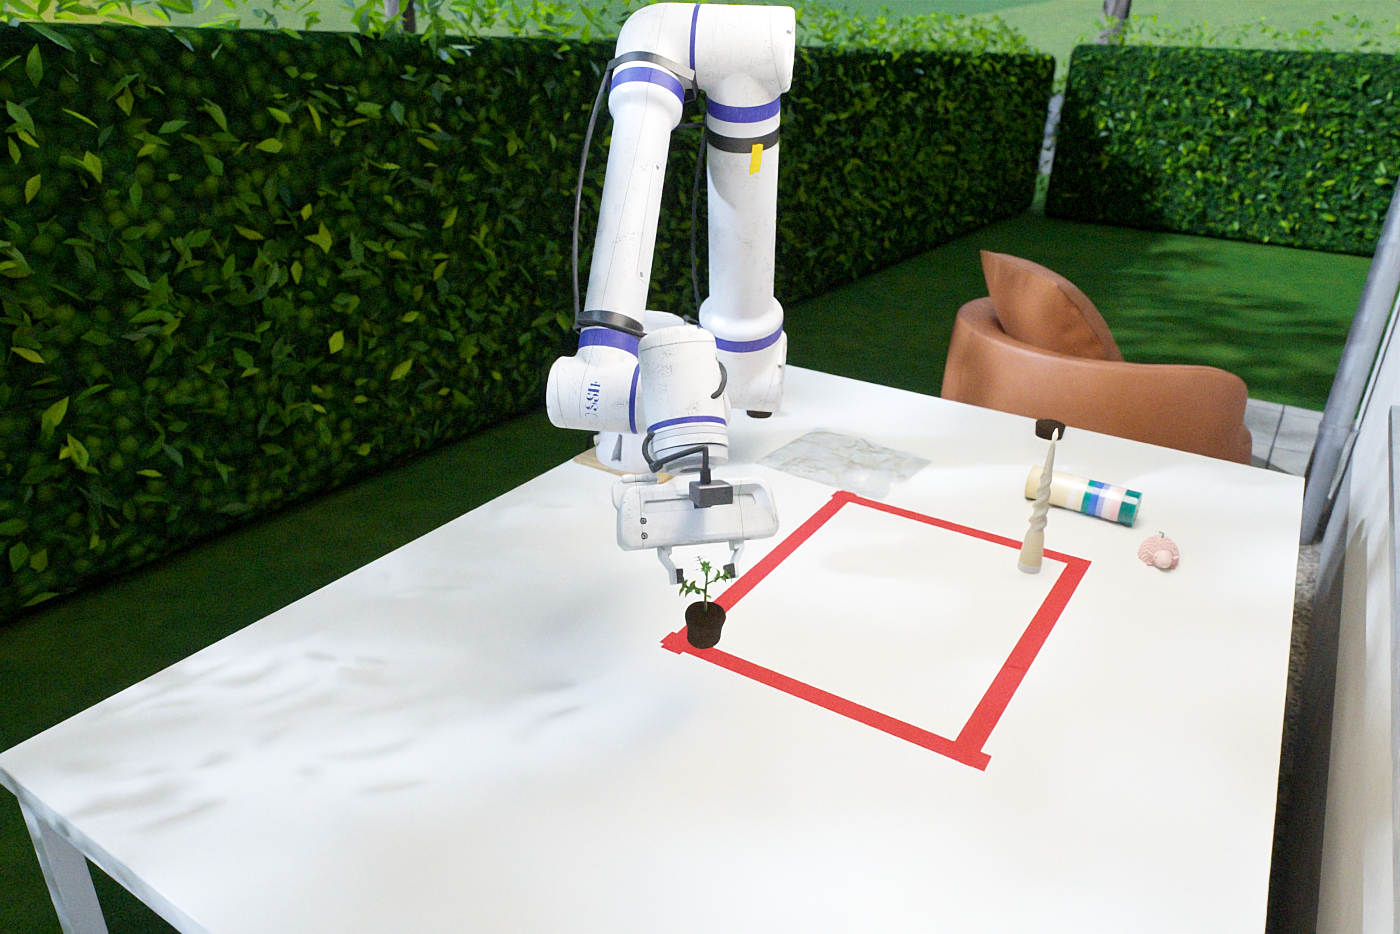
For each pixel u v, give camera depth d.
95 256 2.442
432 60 3.163
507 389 3.859
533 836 1.035
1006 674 1.333
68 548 2.568
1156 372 2.833
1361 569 2.050
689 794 1.101
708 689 1.279
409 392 3.431
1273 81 7.928
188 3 2.572
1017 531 1.730
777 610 1.463
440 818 1.054
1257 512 1.837
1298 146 7.977
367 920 0.931
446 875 0.983
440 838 1.028
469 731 1.186
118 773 1.100
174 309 2.646
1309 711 2.212
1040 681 1.321
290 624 1.384
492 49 3.384
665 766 1.141
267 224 2.813
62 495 2.521
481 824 1.048
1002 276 3.160
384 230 3.165
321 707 1.218
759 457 1.996
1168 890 0.998
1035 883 1.000
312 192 2.910
